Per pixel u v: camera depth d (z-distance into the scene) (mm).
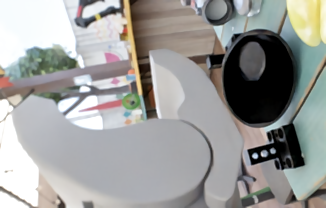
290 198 1148
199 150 109
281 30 367
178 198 94
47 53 7133
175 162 104
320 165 348
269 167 1235
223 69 332
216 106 128
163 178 98
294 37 341
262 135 2369
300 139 383
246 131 2720
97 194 90
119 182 94
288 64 355
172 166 102
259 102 409
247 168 2933
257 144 2520
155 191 94
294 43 344
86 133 107
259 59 415
